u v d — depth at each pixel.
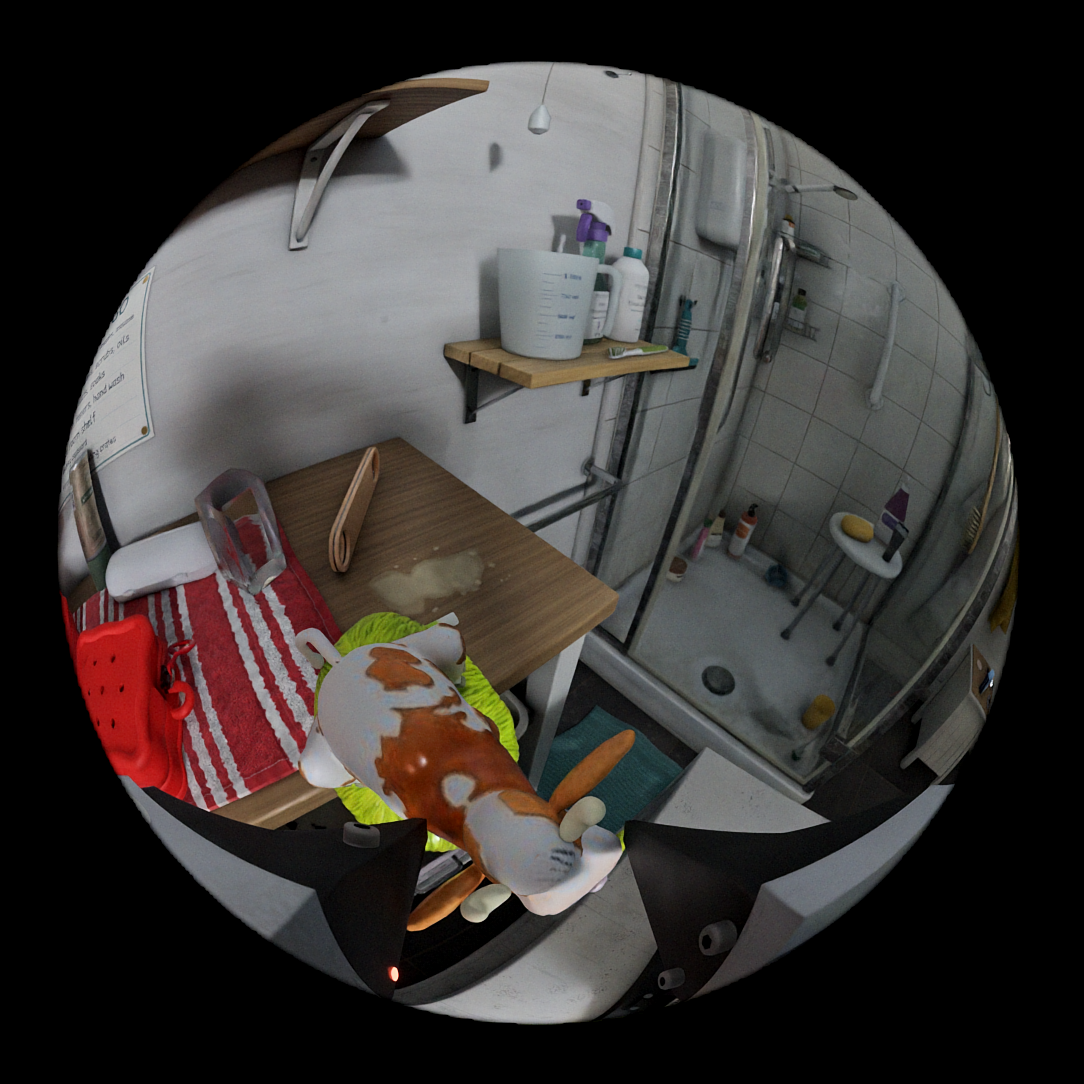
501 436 0.702
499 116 0.333
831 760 0.741
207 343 0.303
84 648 0.147
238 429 0.386
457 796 0.084
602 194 0.534
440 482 0.472
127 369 0.227
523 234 0.501
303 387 0.422
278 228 0.282
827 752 0.747
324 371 0.431
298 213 0.279
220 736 0.202
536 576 0.370
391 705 0.101
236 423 0.380
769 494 1.540
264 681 0.245
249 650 0.261
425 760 0.091
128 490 0.296
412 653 0.129
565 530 1.006
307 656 0.132
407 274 0.431
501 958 0.495
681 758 1.053
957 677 0.844
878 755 0.997
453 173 0.372
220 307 0.291
